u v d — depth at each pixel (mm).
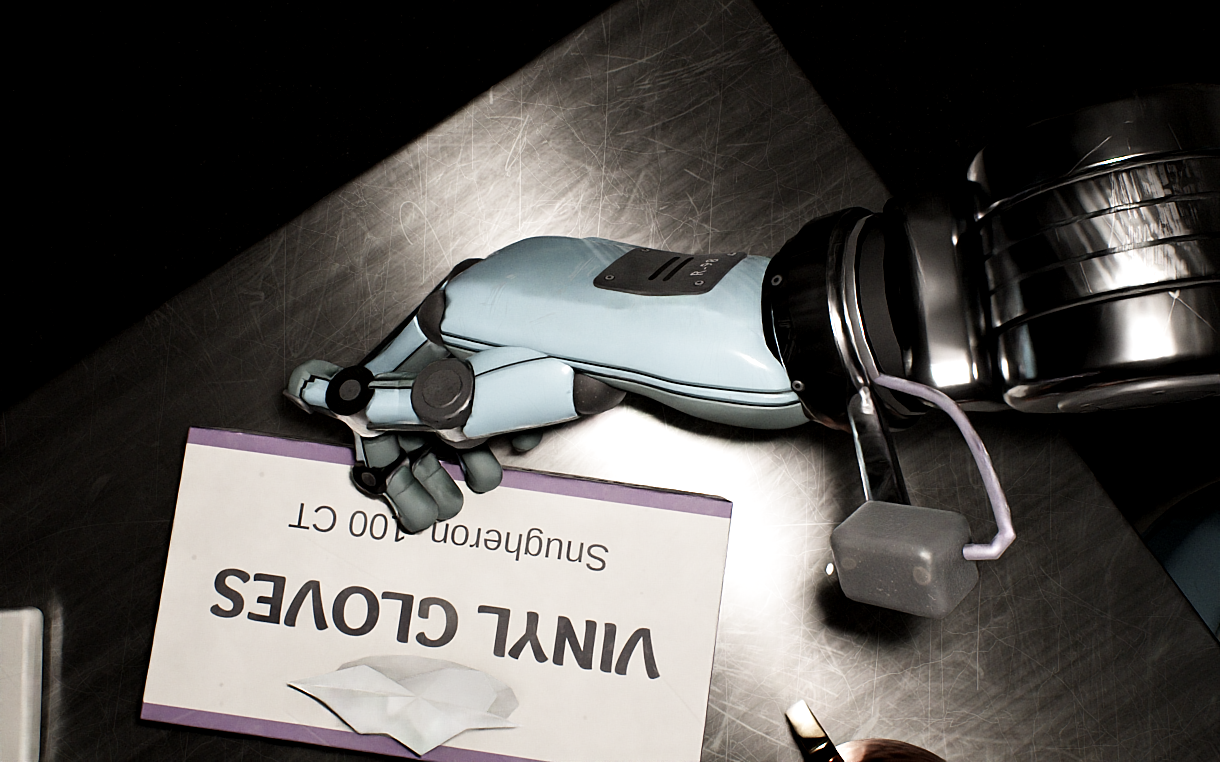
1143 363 234
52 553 521
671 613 446
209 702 451
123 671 516
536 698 446
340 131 1416
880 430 267
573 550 450
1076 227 244
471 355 342
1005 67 1386
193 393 524
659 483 512
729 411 308
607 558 449
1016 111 1381
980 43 1389
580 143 525
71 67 1436
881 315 280
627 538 449
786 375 300
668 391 312
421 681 431
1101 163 242
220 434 459
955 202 282
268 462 457
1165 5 1383
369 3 1426
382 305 523
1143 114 240
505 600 449
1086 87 1380
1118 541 502
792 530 508
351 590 452
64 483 524
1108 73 1380
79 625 518
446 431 342
